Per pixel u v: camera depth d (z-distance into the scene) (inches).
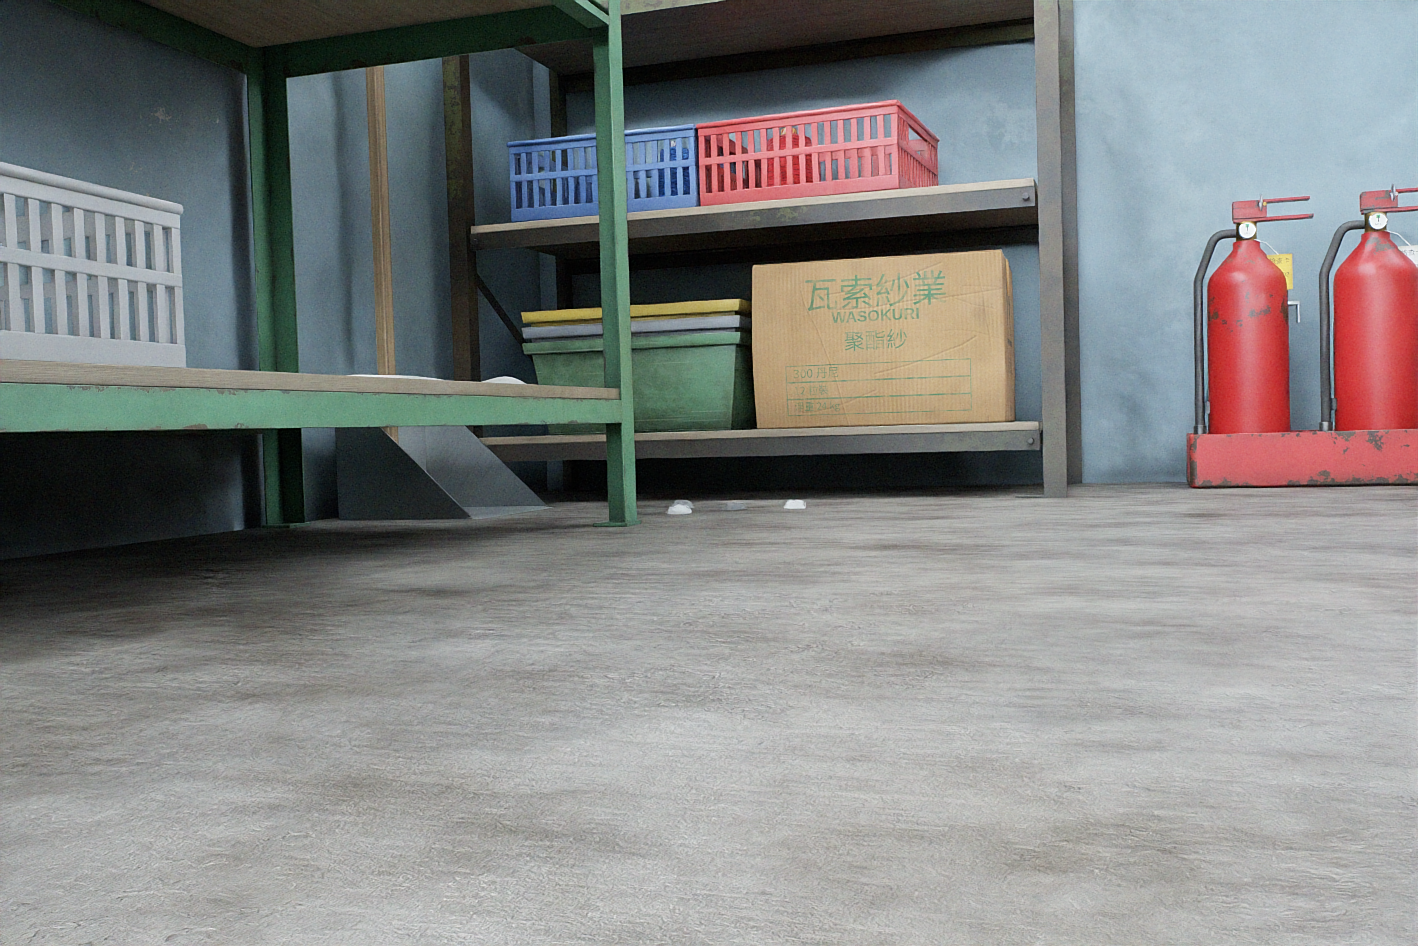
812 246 102.89
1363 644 27.50
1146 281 95.98
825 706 23.03
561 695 24.69
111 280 44.91
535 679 26.37
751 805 17.14
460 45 70.99
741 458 106.41
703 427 92.17
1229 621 31.06
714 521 69.39
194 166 71.35
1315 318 92.54
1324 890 13.50
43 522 61.30
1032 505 74.52
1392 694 22.62
